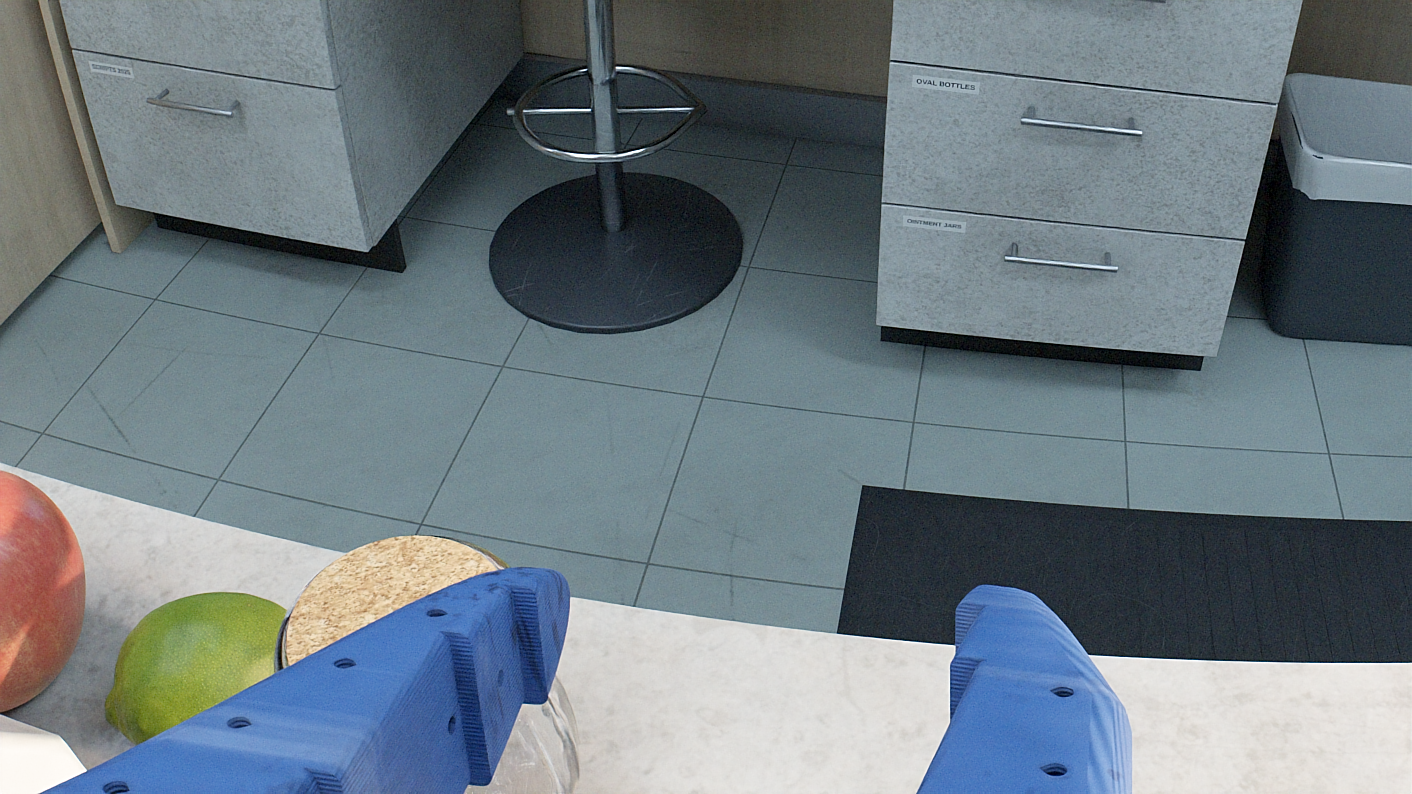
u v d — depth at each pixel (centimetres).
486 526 136.0
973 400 174.1
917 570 143.8
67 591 28.5
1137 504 161.3
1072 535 153.2
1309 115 202.9
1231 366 190.0
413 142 173.6
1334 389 188.6
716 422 160.6
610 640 37.4
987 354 183.5
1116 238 165.4
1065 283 168.5
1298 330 197.2
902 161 157.9
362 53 154.9
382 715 6.5
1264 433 177.5
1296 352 195.4
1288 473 170.7
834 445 161.3
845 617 136.2
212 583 34.5
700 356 171.4
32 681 26.8
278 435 138.9
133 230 162.3
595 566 135.0
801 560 142.9
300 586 35.6
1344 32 225.6
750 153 219.6
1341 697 40.6
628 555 137.6
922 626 136.3
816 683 37.7
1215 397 183.0
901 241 163.8
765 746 35.2
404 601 28.0
